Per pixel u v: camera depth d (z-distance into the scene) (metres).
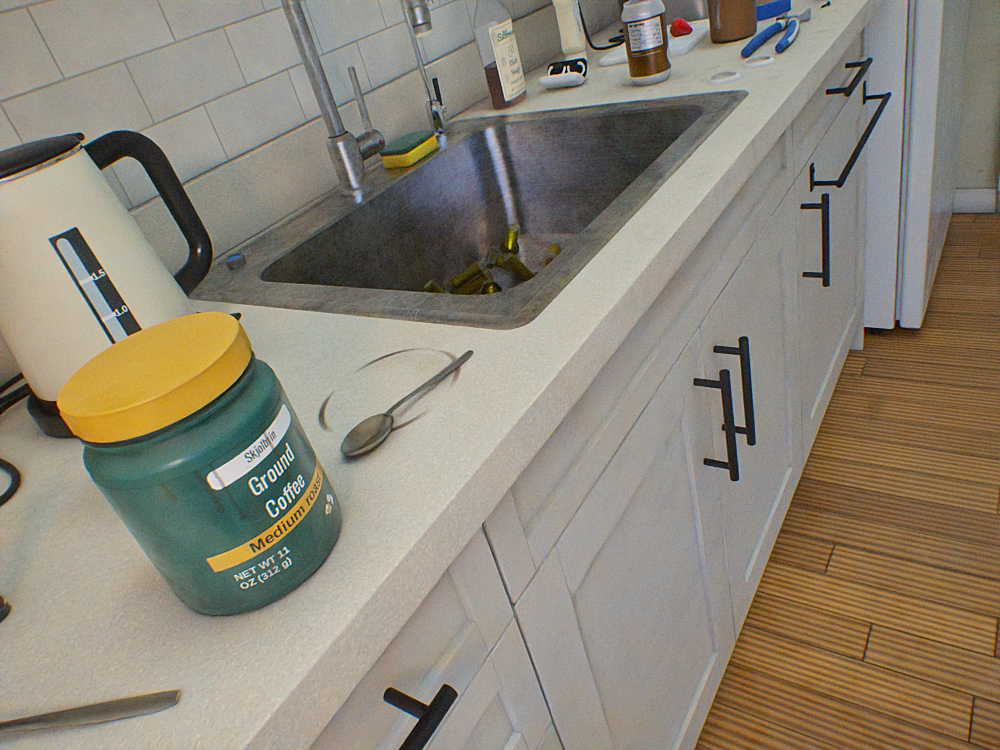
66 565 0.470
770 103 0.911
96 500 0.528
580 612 0.703
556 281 0.629
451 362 0.566
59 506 0.534
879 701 1.153
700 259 0.861
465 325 0.610
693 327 0.846
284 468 0.376
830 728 1.138
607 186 1.121
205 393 0.339
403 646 0.485
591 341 0.553
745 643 1.298
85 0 0.794
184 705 0.351
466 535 0.447
